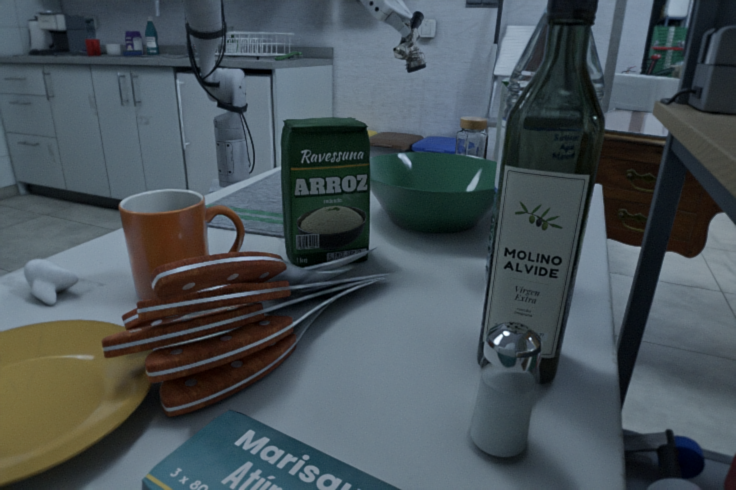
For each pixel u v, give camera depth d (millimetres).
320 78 2594
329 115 2759
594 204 819
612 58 2173
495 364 285
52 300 468
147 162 2701
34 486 277
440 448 315
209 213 485
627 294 2117
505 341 282
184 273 314
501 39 2284
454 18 2380
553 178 317
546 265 338
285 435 276
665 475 856
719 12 799
